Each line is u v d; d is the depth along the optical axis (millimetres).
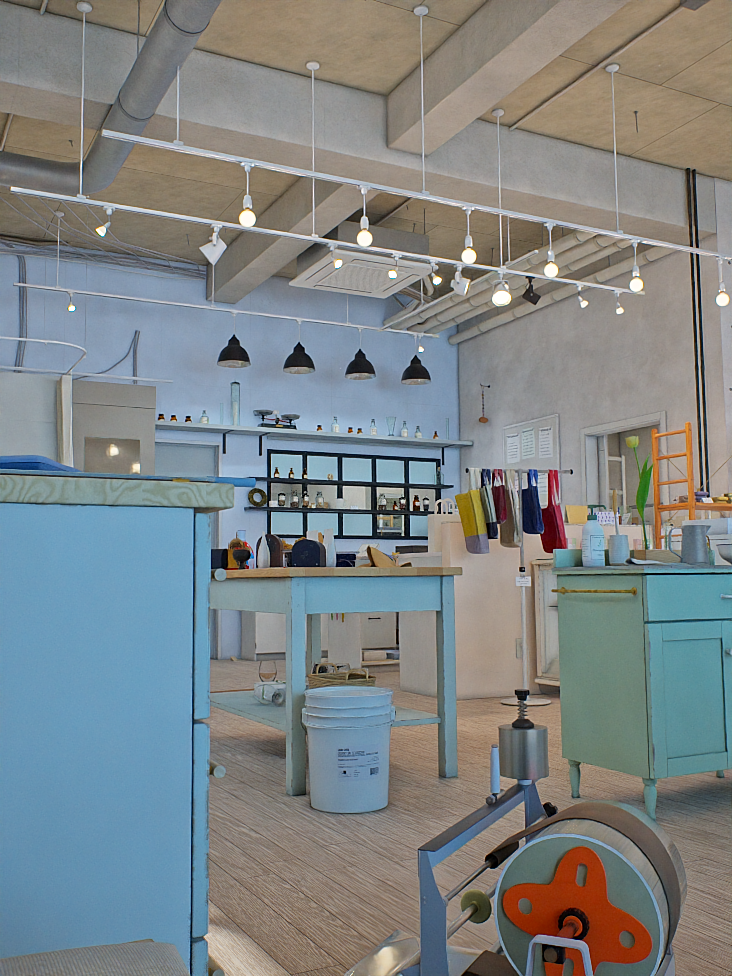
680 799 3249
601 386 8673
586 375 8862
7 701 1034
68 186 6033
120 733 1085
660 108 6445
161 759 1103
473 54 5326
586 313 8892
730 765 3083
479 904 1451
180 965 703
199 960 1105
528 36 4946
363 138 6132
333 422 10054
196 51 5664
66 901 1043
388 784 3210
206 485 1152
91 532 1091
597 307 8759
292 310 9954
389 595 3609
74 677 1068
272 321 9841
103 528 1097
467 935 2027
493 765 1459
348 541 10009
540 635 6180
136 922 1075
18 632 1046
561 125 6673
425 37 5574
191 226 8499
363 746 3115
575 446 8965
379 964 1571
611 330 8581
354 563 3998
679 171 7394
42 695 1051
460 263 6196
